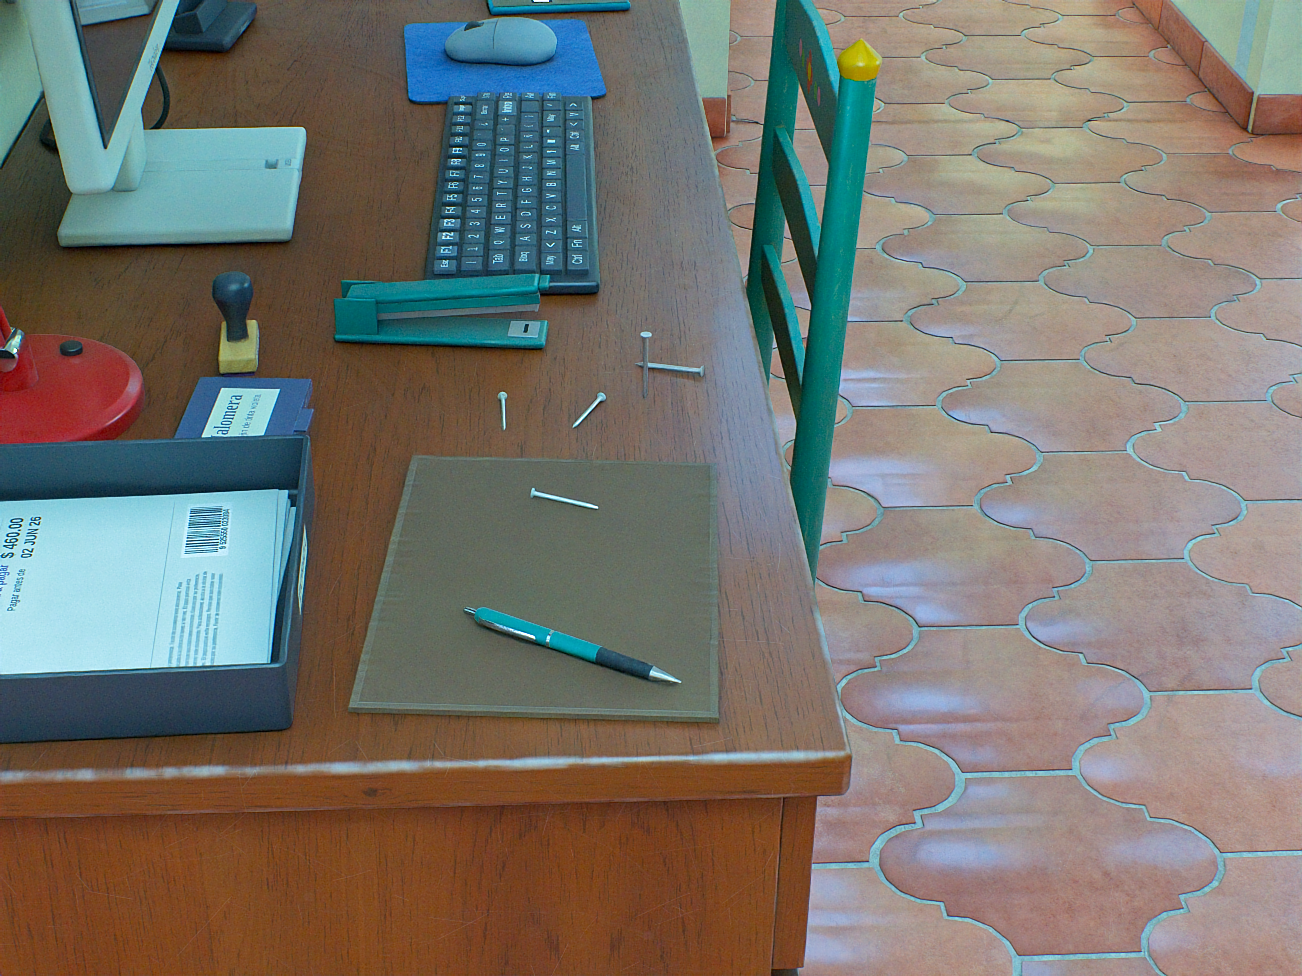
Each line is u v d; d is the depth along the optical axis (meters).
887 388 2.946
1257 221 3.502
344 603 1.148
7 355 1.300
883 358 3.028
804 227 1.635
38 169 1.699
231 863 1.068
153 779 1.019
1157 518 2.645
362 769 1.024
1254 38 3.840
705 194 1.676
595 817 1.066
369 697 1.067
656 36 2.027
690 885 1.097
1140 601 2.476
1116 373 2.999
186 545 1.180
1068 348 3.067
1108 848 2.081
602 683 1.081
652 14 2.088
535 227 1.570
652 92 1.886
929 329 3.116
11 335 1.315
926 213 3.509
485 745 1.039
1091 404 2.914
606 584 1.163
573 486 1.258
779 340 1.772
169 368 1.392
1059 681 2.331
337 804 1.035
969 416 2.877
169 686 1.022
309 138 1.770
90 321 1.453
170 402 1.350
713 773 1.039
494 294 1.408
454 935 1.106
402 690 1.072
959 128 3.868
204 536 1.189
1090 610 2.457
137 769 1.019
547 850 1.076
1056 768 2.194
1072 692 2.313
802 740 1.047
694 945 1.121
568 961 1.122
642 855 1.083
